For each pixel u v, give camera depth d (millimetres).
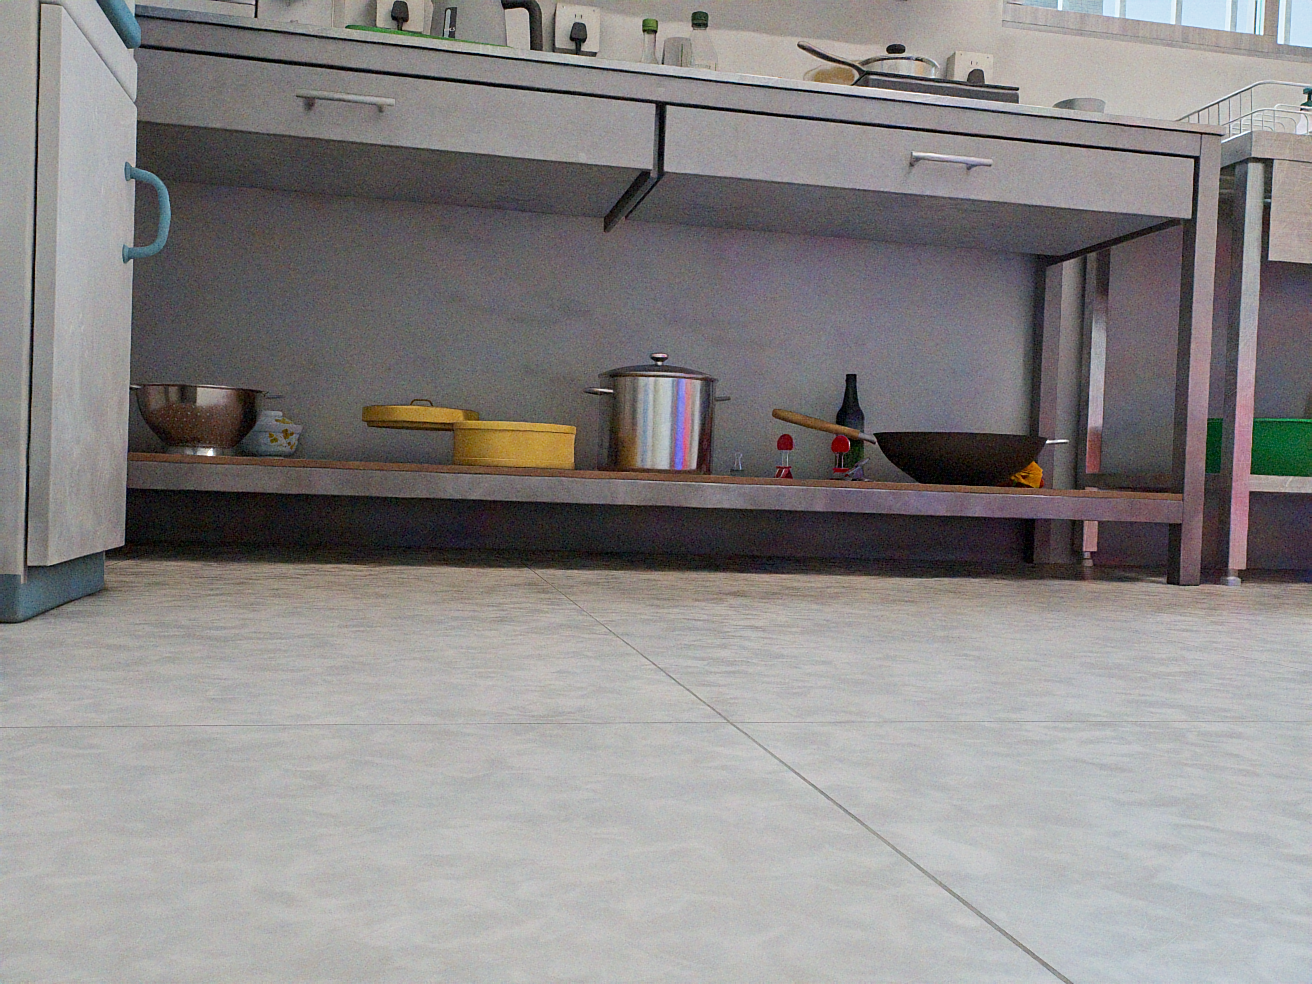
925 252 2591
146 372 2272
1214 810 590
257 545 2244
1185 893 464
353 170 2014
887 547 2590
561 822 525
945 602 1628
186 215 2280
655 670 952
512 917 411
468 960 373
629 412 2108
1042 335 2604
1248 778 662
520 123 1866
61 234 1093
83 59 1149
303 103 1799
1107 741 745
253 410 2009
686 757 657
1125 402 2699
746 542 2524
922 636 1241
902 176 1999
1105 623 1439
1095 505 2083
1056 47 2642
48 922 393
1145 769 673
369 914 409
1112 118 2065
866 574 2096
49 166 1078
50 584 1168
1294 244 2152
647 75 1902
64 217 1101
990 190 2032
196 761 609
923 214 2173
